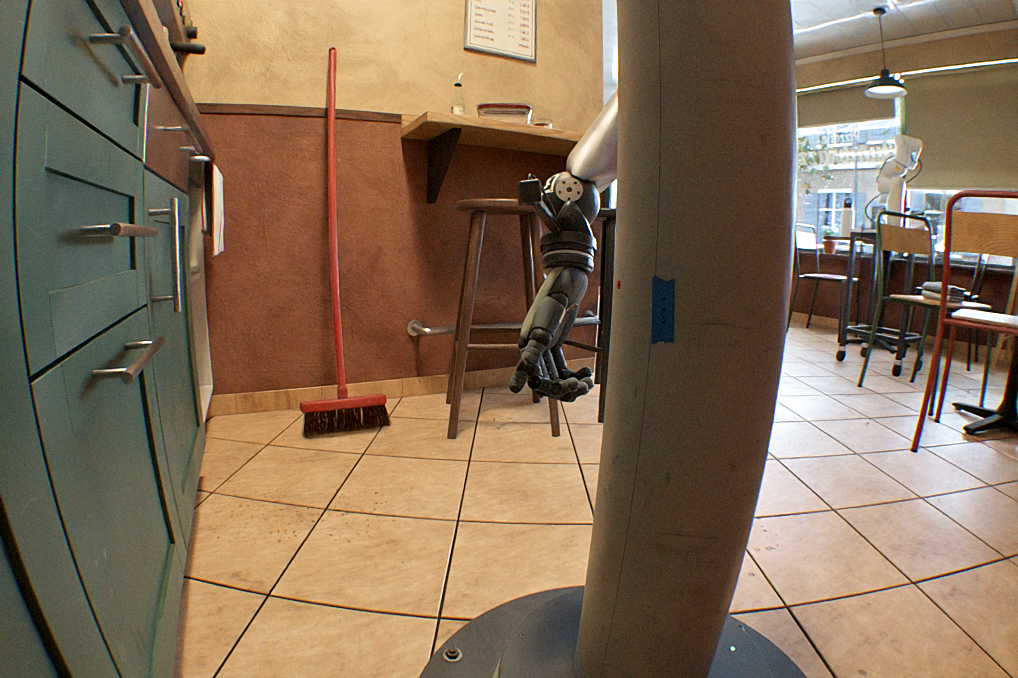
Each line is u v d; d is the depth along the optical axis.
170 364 0.771
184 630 0.605
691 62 0.299
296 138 1.513
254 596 0.714
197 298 1.430
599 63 2.005
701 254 0.316
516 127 1.556
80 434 0.337
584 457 1.336
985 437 1.250
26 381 0.239
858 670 0.514
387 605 0.731
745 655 0.453
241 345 1.534
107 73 0.398
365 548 0.889
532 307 0.530
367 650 0.627
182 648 0.568
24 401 0.233
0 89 0.192
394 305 1.761
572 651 0.487
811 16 2.788
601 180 0.554
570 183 0.537
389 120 1.640
